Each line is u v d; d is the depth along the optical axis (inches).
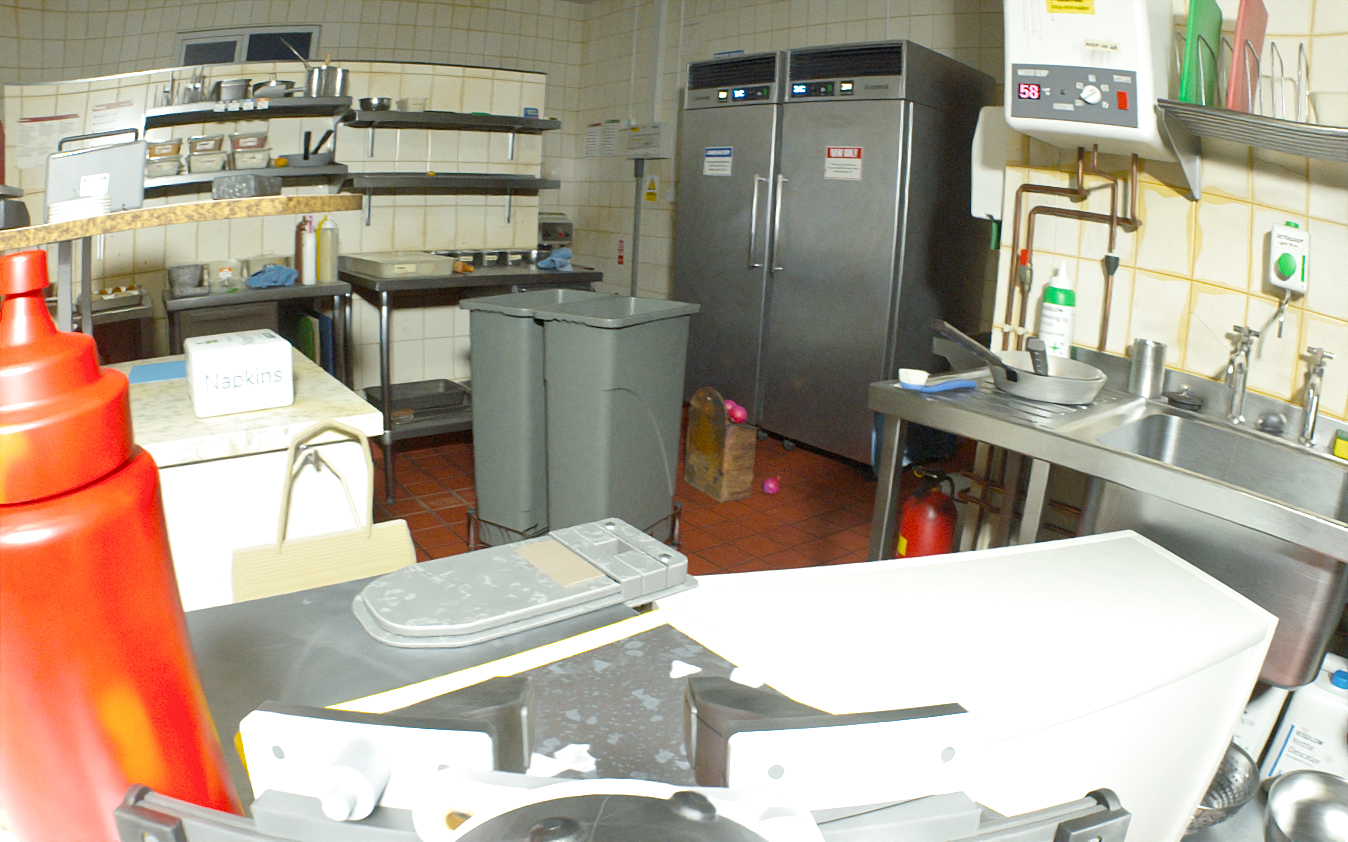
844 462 155.28
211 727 7.16
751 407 159.79
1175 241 58.60
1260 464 49.84
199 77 100.40
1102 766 29.38
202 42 172.78
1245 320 54.07
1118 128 50.96
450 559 22.67
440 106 132.16
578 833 3.05
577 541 24.40
